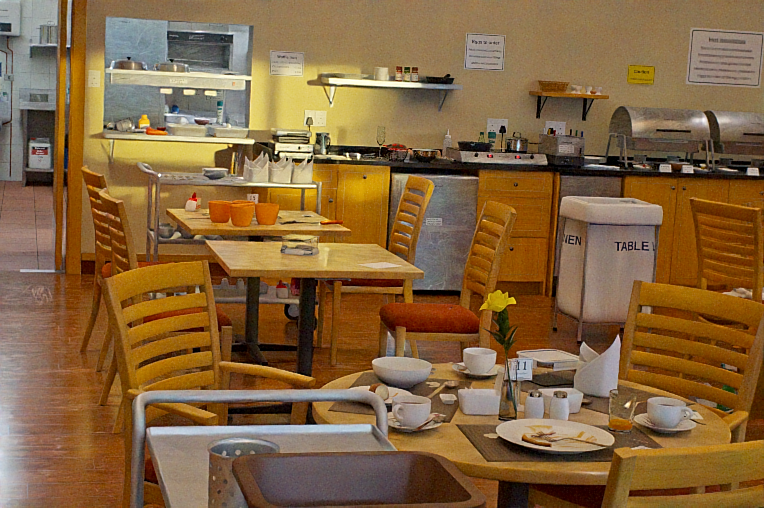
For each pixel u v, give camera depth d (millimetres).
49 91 15273
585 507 3703
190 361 3988
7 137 15261
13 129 15264
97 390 6308
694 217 7094
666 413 3301
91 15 9208
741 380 3851
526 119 10081
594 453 3106
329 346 7543
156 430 2617
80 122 9276
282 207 9039
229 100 12807
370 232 9213
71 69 9226
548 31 10024
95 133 9327
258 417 5998
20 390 6230
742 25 10401
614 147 10286
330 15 9609
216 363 4044
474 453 3056
